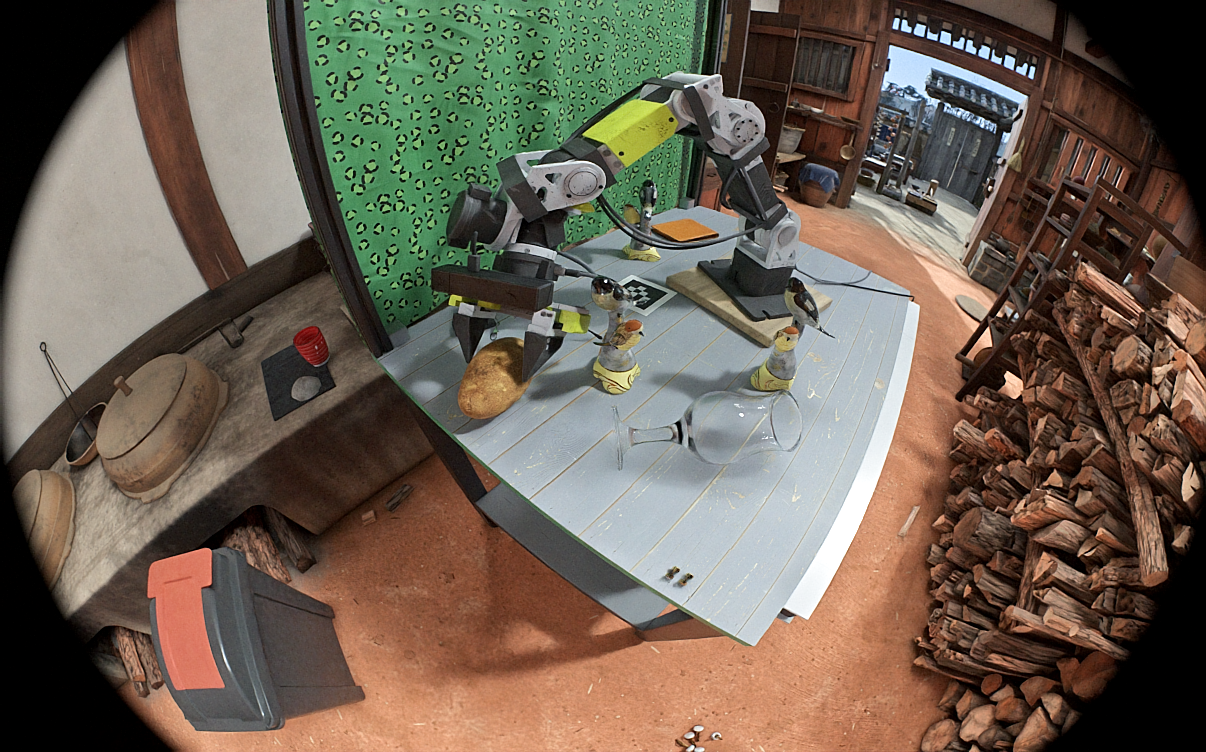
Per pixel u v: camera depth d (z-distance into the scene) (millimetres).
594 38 454
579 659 763
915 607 793
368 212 403
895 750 439
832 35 2218
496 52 372
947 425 1341
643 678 725
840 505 356
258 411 760
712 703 662
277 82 212
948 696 511
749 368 507
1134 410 324
